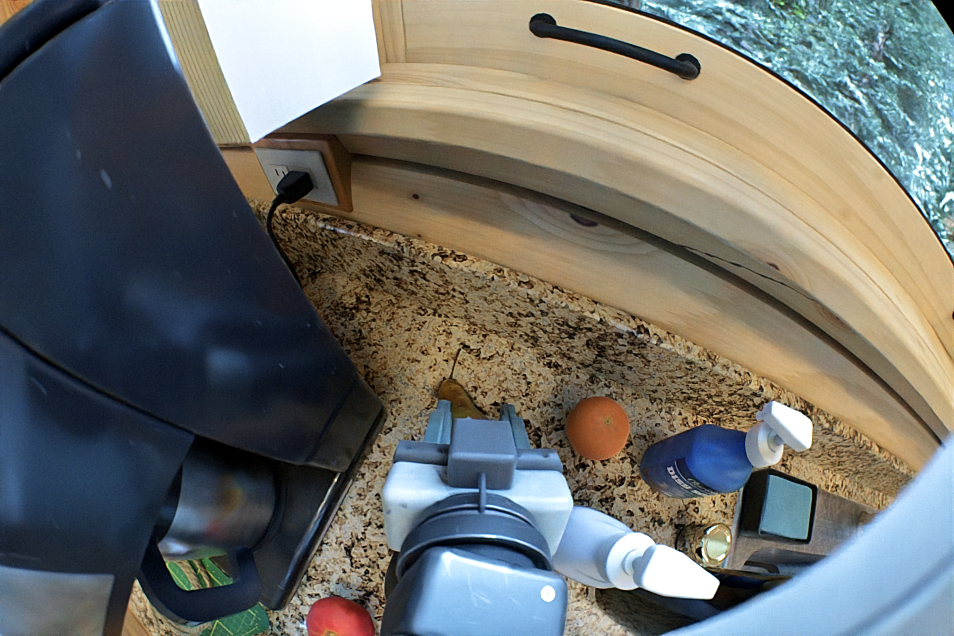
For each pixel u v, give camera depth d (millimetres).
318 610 185
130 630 546
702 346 253
